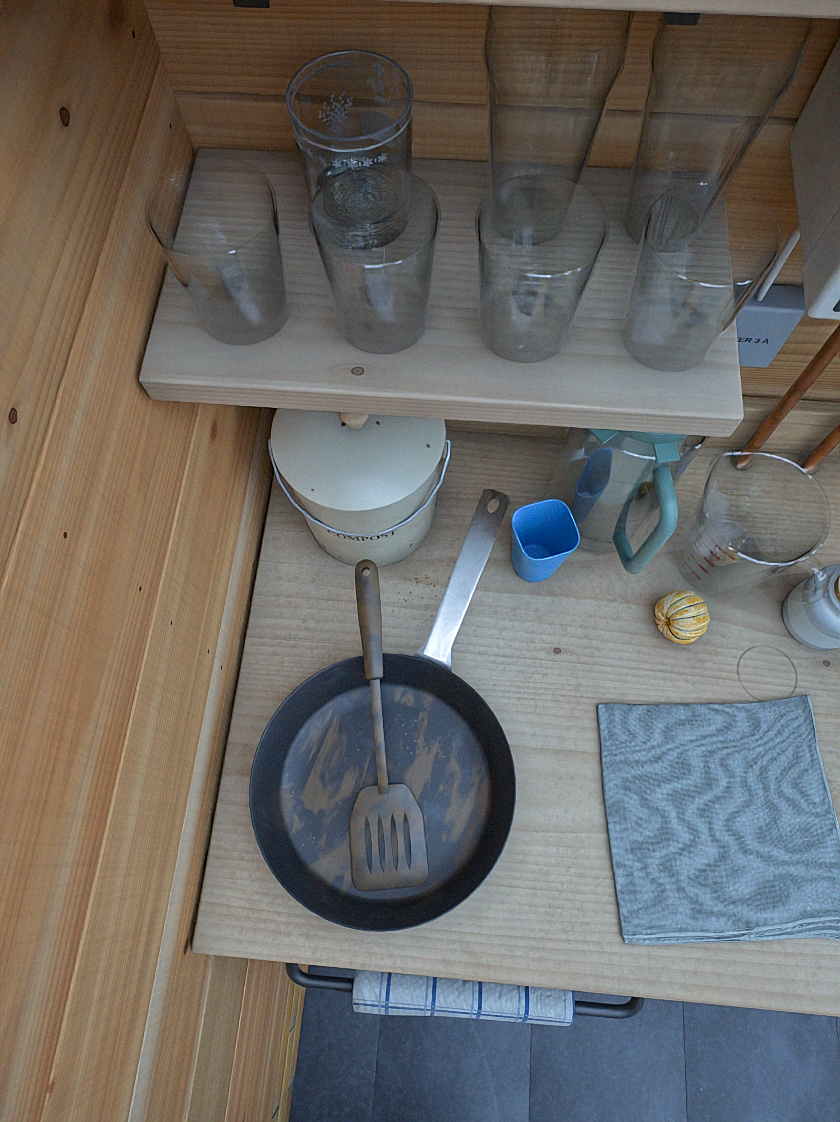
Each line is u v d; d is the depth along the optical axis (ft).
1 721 1.305
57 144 1.345
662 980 2.346
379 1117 4.745
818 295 1.553
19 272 1.260
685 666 2.704
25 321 1.287
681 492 2.955
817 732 2.613
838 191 1.496
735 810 2.504
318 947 2.394
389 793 2.491
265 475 2.987
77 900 1.638
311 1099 4.785
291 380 1.692
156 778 2.053
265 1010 3.730
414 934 2.403
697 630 2.610
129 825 1.893
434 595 2.816
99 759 1.694
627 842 2.474
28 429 1.319
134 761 1.894
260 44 1.712
